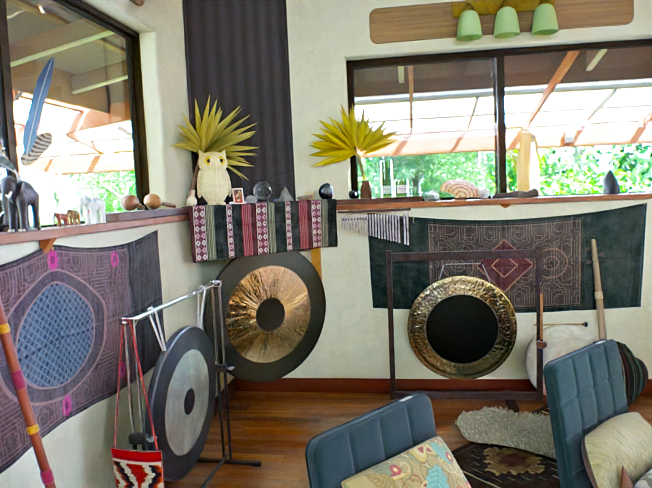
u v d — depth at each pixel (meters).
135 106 2.556
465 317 3.035
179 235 2.729
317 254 3.282
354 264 3.296
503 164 3.193
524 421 2.690
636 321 3.078
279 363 3.108
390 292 3.085
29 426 1.381
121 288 2.140
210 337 2.840
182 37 2.828
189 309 2.823
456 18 3.049
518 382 3.200
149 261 2.379
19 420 1.553
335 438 1.453
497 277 3.165
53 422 1.701
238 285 2.910
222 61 2.979
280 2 3.181
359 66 3.265
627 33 2.937
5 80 1.677
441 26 3.066
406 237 3.218
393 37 3.112
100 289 1.999
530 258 3.125
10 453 1.506
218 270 3.267
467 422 2.779
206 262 3.079
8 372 1.519
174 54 2.725
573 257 3.092
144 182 2.595
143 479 1.741
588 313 3.114
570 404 1.961
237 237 2.831
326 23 3.181
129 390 1.749
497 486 2.205
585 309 3.100
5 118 1.681
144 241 2.340
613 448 1.885
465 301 3.025
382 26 3.116
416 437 1.660
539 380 3.005
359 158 3.196
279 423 2.957
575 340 3.064
